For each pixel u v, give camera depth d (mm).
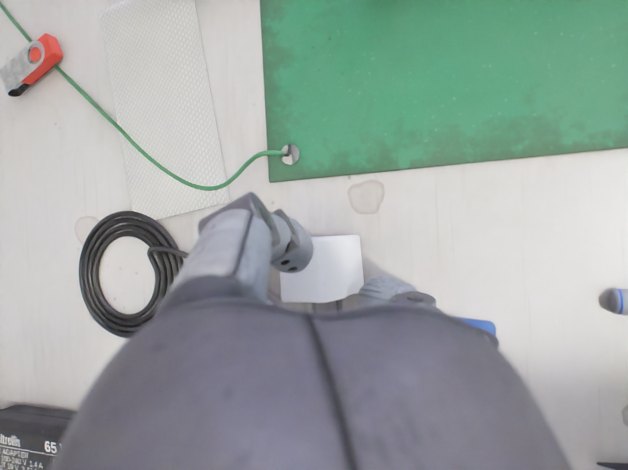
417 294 161
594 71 190
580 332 196
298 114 240
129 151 280
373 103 225
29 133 315
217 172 259
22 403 324
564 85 195
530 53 199
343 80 230
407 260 223
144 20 274
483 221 210
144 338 55
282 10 241
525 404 51
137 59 277
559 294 199
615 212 191
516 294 205
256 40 250
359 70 227
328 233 237
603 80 189
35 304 317
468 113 209
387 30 221
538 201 201
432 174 217
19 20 316
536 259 202
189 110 265
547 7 196
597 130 191
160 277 275
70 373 307
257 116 251
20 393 325
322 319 59
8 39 320
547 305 201
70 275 304
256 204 117
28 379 322
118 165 287
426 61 215
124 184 286
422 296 159
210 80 261
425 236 219
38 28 309
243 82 253
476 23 207
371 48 225
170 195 270
